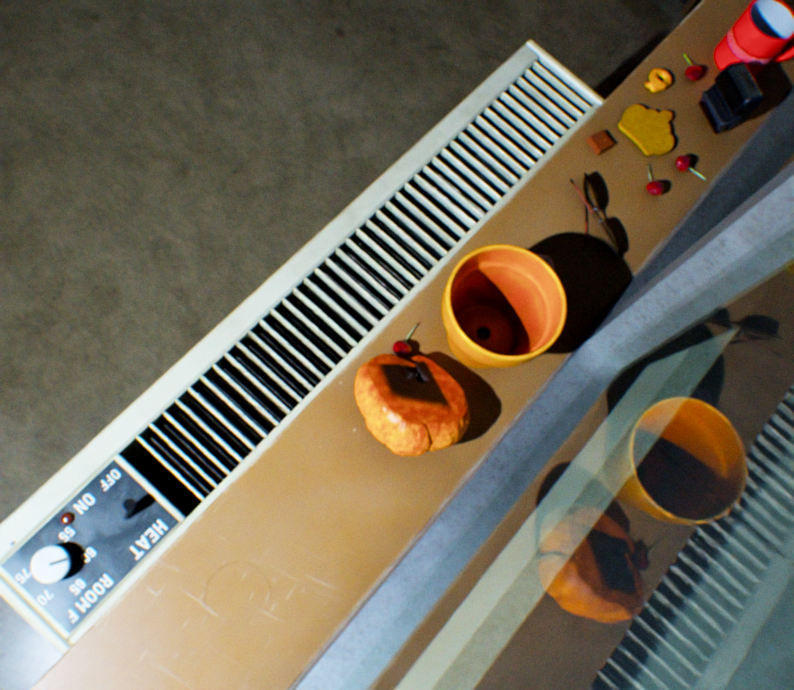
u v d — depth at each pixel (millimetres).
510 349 945
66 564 848
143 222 1678
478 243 1001
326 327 1059
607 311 983
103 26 1819
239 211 1724
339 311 1032
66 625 852
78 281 1611
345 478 875
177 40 1841
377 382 848
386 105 1880
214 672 789
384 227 1123
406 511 874
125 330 1594
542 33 2035
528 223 1024
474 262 871
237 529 837
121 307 1609
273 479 861
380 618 787
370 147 1835
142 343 1592
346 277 1047
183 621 799
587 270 1016
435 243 1085
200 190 1725
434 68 1940
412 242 1081
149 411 942
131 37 1822
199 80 1816
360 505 868
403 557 829
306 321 1017
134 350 1584
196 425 1237
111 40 1811
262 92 1834
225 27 1875
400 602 795
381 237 1086
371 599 791
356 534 857
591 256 1023
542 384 953
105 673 772
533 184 1045
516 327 946
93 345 1573
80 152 1706
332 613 826
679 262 734
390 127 1862
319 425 889
